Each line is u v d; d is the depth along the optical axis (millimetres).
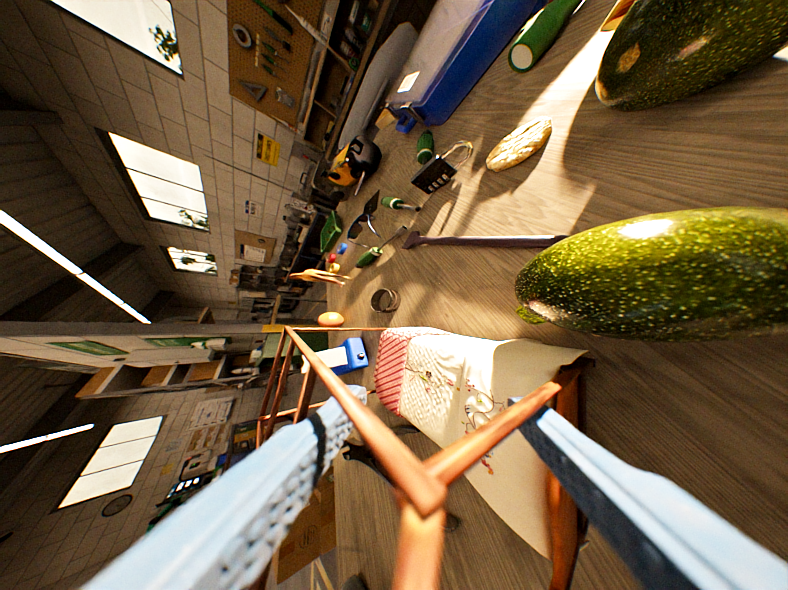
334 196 664
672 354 99
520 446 79
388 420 260
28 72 1514
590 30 173
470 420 103
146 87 1672
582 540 83
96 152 2046
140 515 3107
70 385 2775
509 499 79
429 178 276
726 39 81
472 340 159
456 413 124
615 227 69
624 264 59
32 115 1590
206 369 1816
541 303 84
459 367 131
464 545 152
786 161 87
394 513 214
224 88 1743
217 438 4132
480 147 248
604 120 147
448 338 167
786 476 73
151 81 1645
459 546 155
